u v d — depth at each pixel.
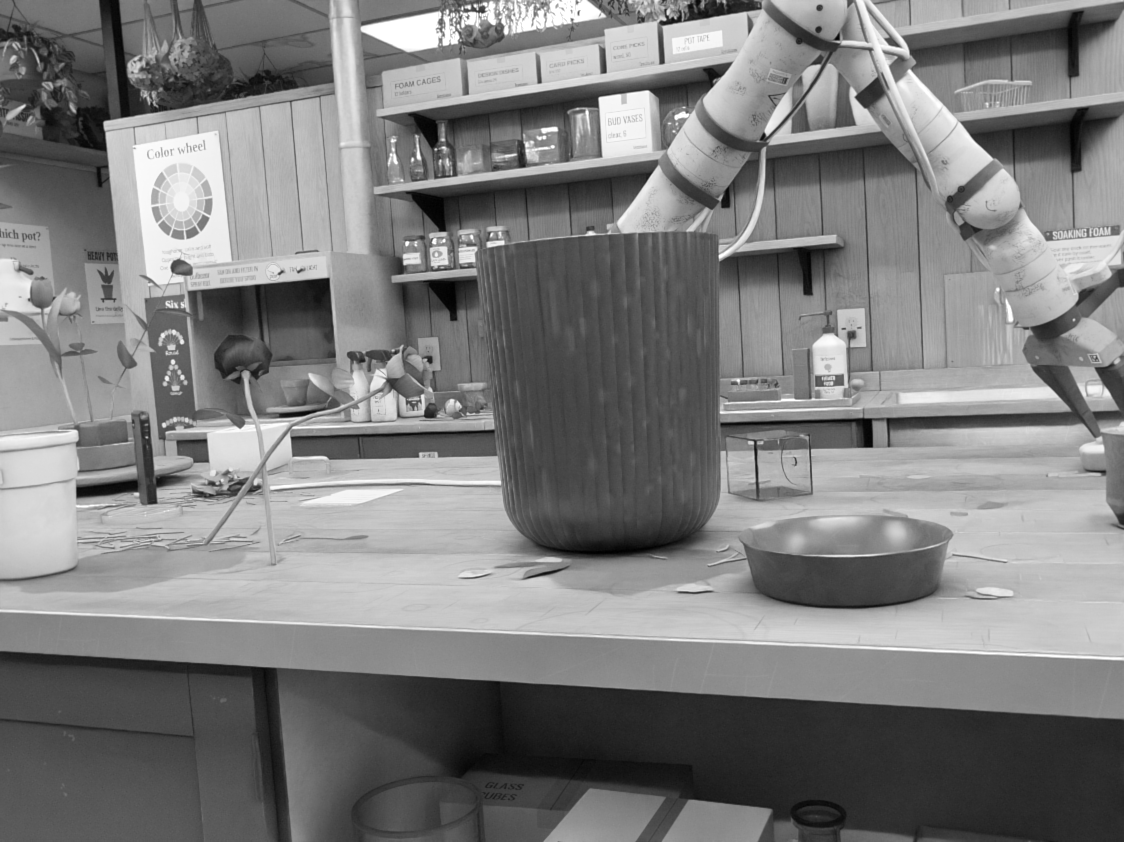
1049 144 3.125
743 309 3.491
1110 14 2.967
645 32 3.334
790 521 0.950
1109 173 3.077
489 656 0.816
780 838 1.287
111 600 1.002
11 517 1.115
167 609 0.951
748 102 1.282
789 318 3.440
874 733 1.235
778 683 0.738
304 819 0.989
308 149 4.011
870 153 3.302
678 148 1.354
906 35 3.049
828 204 3.363
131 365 1.990
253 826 0.958
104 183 6.061
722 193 1.397
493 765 1.278
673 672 0.764
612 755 1.355
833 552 0.948
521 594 0.920
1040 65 3.112
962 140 1.261
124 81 4.340
